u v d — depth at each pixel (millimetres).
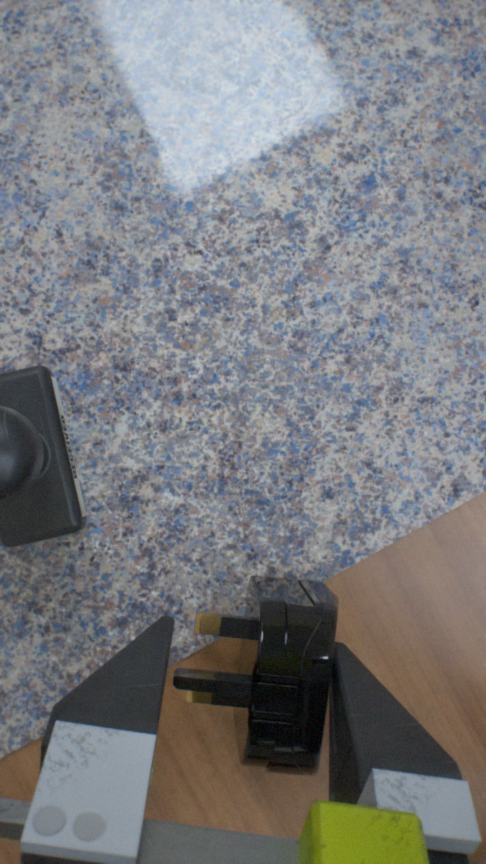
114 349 262
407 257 268
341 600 262
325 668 207
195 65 268
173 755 257
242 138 267
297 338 265
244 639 248
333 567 261
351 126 269
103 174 264
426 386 266
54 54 266
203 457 261
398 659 262
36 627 256
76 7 267
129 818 146
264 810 258
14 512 241
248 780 258
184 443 261
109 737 160
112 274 263
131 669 197
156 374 262
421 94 271
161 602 258
